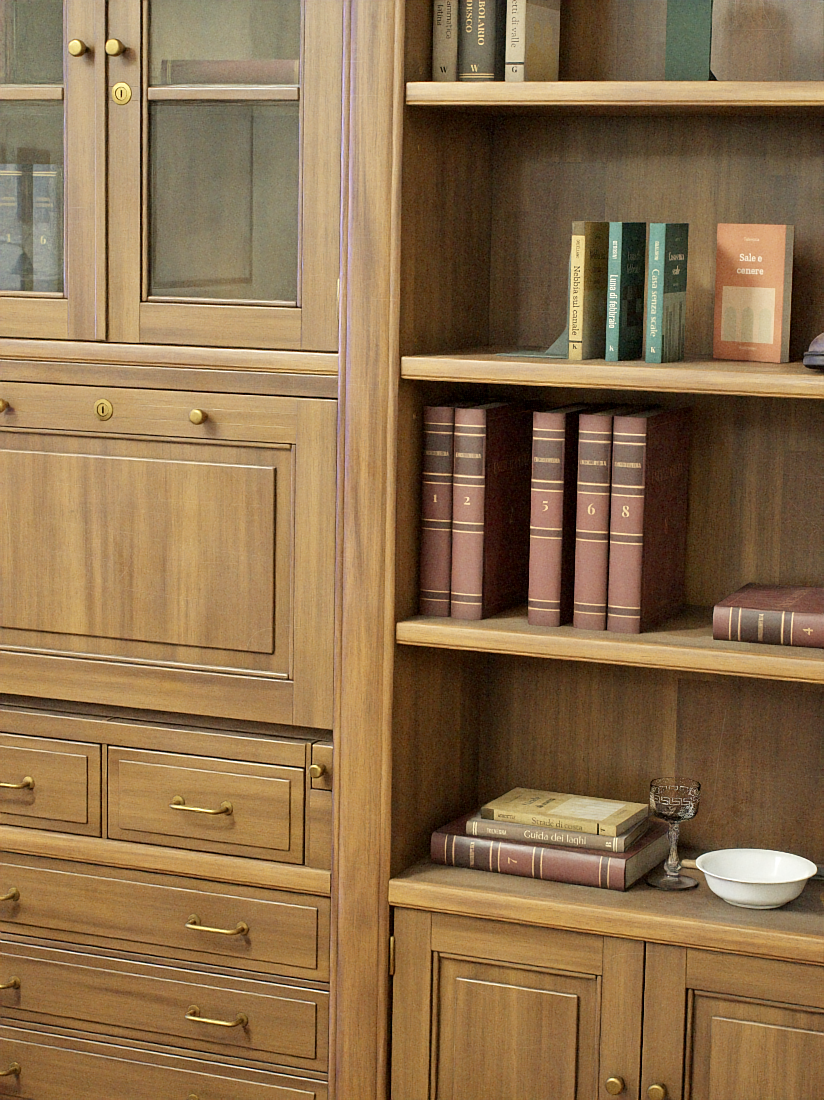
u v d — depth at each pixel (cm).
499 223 334.5
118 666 329.8
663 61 322.3
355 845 317.5
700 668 296.9
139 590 327.4
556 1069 312.4
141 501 325.4
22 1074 344.6
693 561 329.9
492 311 336.6
